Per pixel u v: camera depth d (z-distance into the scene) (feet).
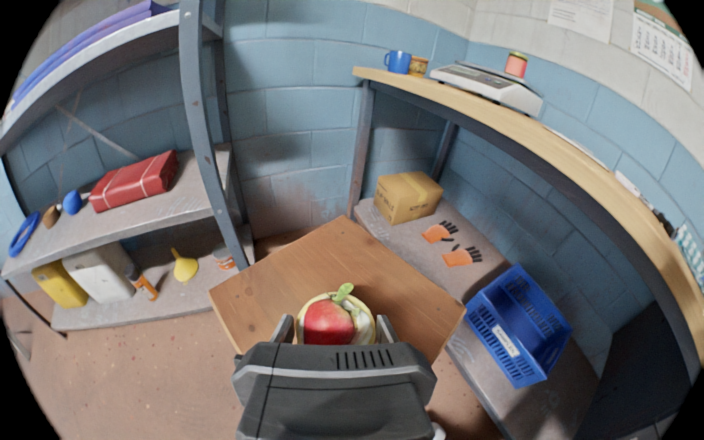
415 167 4.462
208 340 2.245
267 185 3.203
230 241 1.792
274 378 0.269
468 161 3.740
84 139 1.110
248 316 0.883
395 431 0.188
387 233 3.398
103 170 1.536
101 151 1.393
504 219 3.285
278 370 0.283
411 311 1.033
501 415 1.401
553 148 0.797
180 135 2.045
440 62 2.976
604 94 1.236
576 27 1.104
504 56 2.367
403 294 1.106
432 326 0.975
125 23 0.367
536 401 1.437
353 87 2.781
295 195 3.583
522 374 1.535
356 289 1.097
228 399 1.738
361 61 2.533
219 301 0.901
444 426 1.801
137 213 1.275
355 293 1.078
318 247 1.278
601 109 1.361
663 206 0.780
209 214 1.529
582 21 0.965
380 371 0.302
